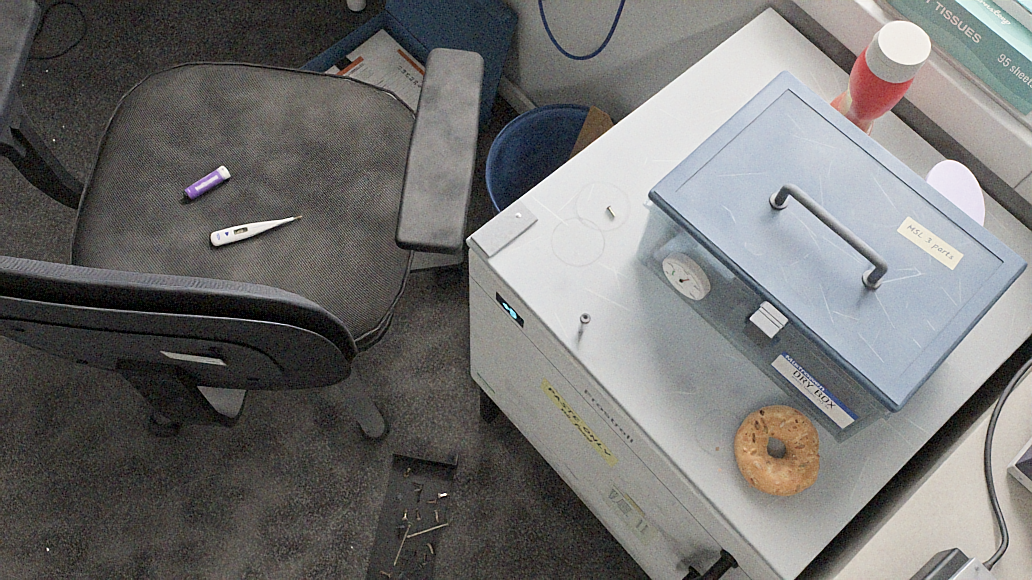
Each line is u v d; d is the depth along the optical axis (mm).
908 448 949
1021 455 933
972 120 1043
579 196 1033
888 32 916
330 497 1658
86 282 887
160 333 941
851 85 958
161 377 1075
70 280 887
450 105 1210
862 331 840
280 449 1685
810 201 847
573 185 1038
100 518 1622
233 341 969
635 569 1645
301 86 1454
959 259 873
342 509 1652
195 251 1341
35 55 1959
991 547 917
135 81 1951
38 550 1597
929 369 829
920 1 1025
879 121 1095
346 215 1375
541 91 1861
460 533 1649
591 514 1676
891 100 942
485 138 1954
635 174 1048
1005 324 1007
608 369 960
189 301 909
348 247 1355
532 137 1697
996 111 1019
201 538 1620
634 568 1646
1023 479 928
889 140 1086
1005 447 956
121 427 1682
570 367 1002
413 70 1996
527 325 1028
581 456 1217
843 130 918
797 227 876
